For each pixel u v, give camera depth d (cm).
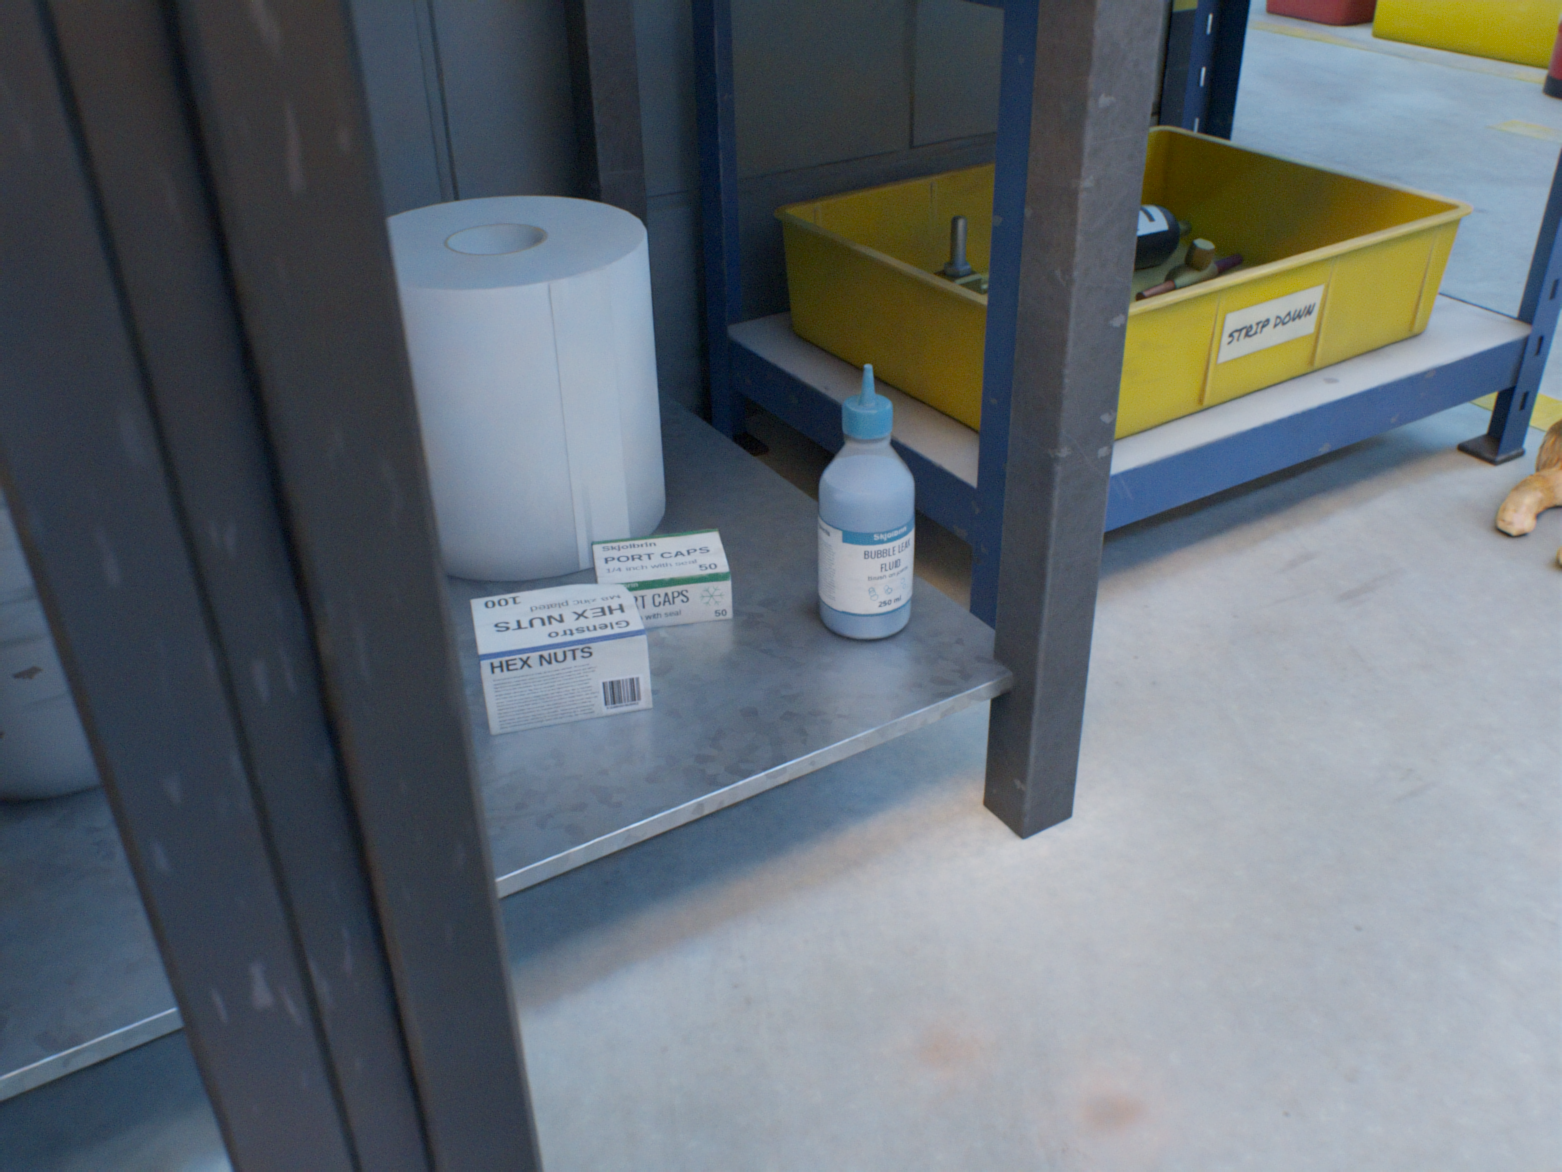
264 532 17.2
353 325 15.6
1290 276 107.8
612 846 71.4
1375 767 91.8
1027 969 77.7
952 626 86.5
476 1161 22.5
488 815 72.4
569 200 97.0
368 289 15.5
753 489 102.4
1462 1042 72.9
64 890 68.4
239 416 16.4
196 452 16.3
